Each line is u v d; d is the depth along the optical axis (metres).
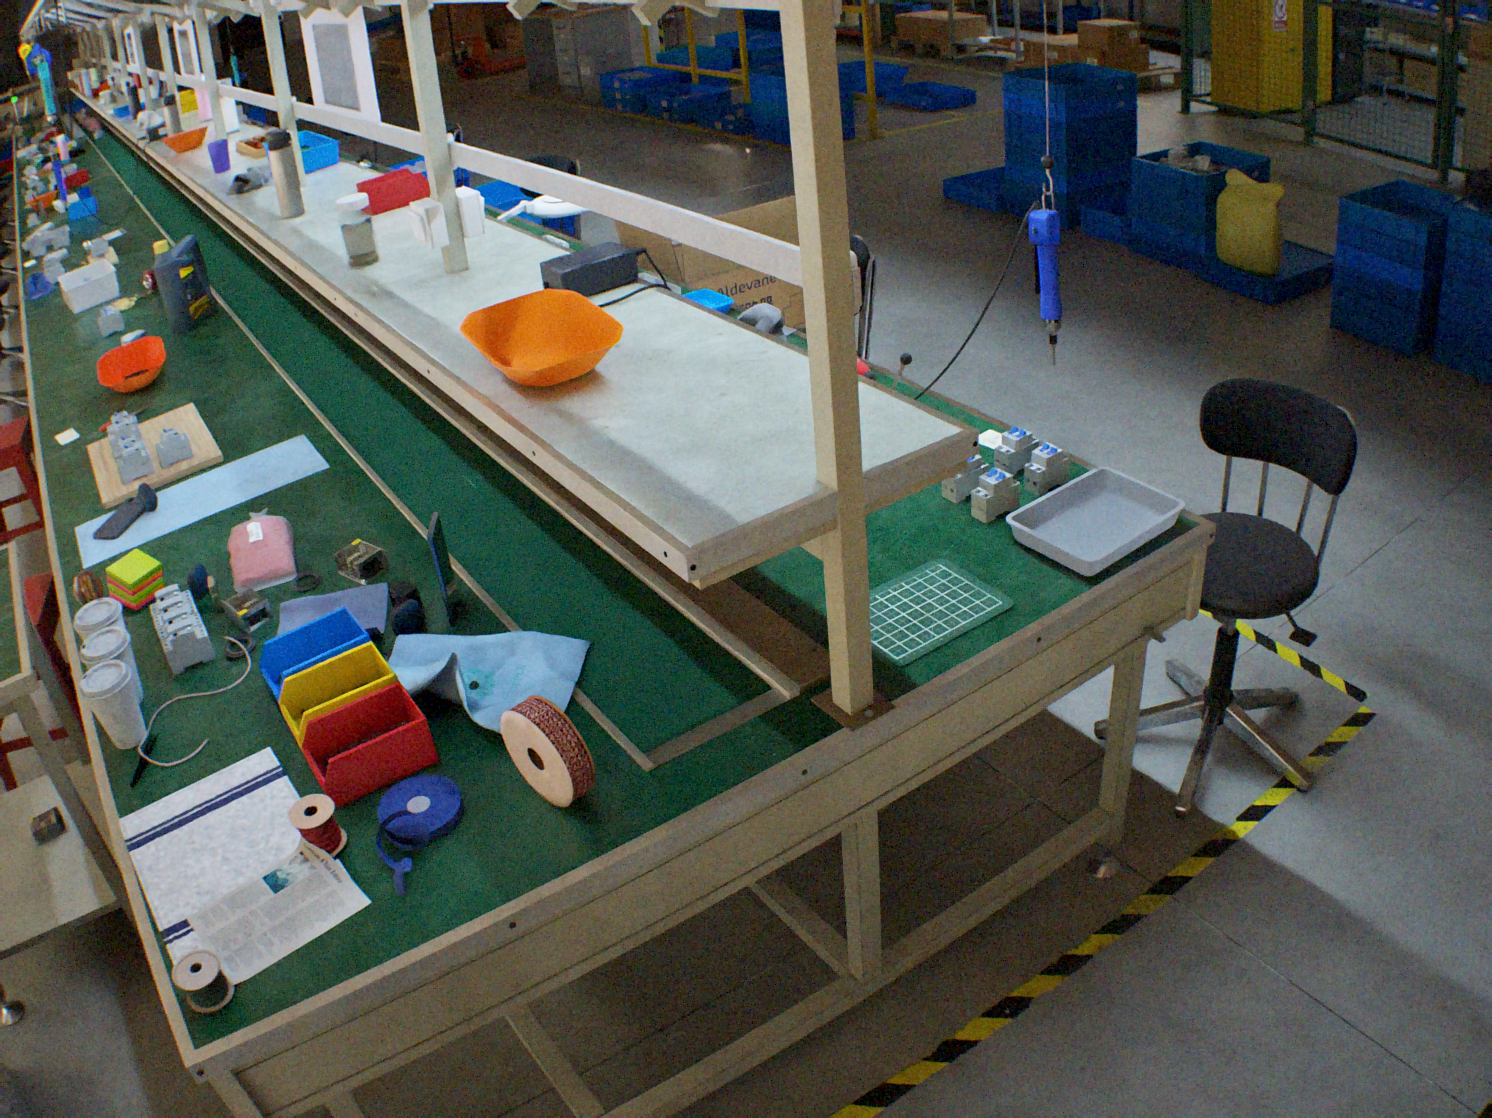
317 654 1.804
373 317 2.134
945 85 8.611
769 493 1.439
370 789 1.547
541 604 1.902
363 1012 1.295
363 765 1.526
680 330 1.910
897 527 2.006
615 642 1.800
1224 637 2.398
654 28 10.365
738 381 1.721
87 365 3.218
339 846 1.456
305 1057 1.270
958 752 1.759
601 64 9.483
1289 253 4.975
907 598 1.827
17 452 3.556
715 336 1.875
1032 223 1.858
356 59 2.509
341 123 2.763
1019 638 1.719
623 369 1.796
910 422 1.566
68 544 2.243
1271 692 2.580
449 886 1.397
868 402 1.627
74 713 2.663
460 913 1.358
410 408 2.611
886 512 2.049
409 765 1.570
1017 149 5.672
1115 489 2.030
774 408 1.635
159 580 2.023
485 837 1.467
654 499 1.451
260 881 1.406
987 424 2.296
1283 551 2.287
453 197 2.238
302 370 2.901
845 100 7.419
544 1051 1.842
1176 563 1.896
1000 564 1.887
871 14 10.914
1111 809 2.183
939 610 1.793
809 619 1.808
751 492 1.445
